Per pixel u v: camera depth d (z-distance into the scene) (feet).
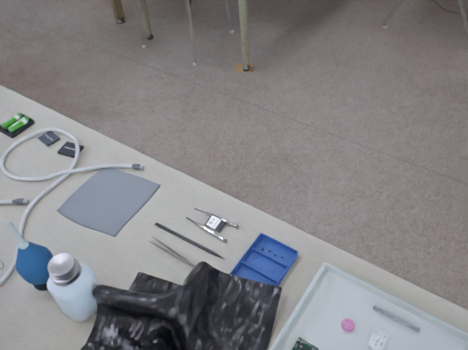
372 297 2.349
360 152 6.628
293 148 6.761
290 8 9.749
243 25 7.559
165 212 2.821
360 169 6.396
